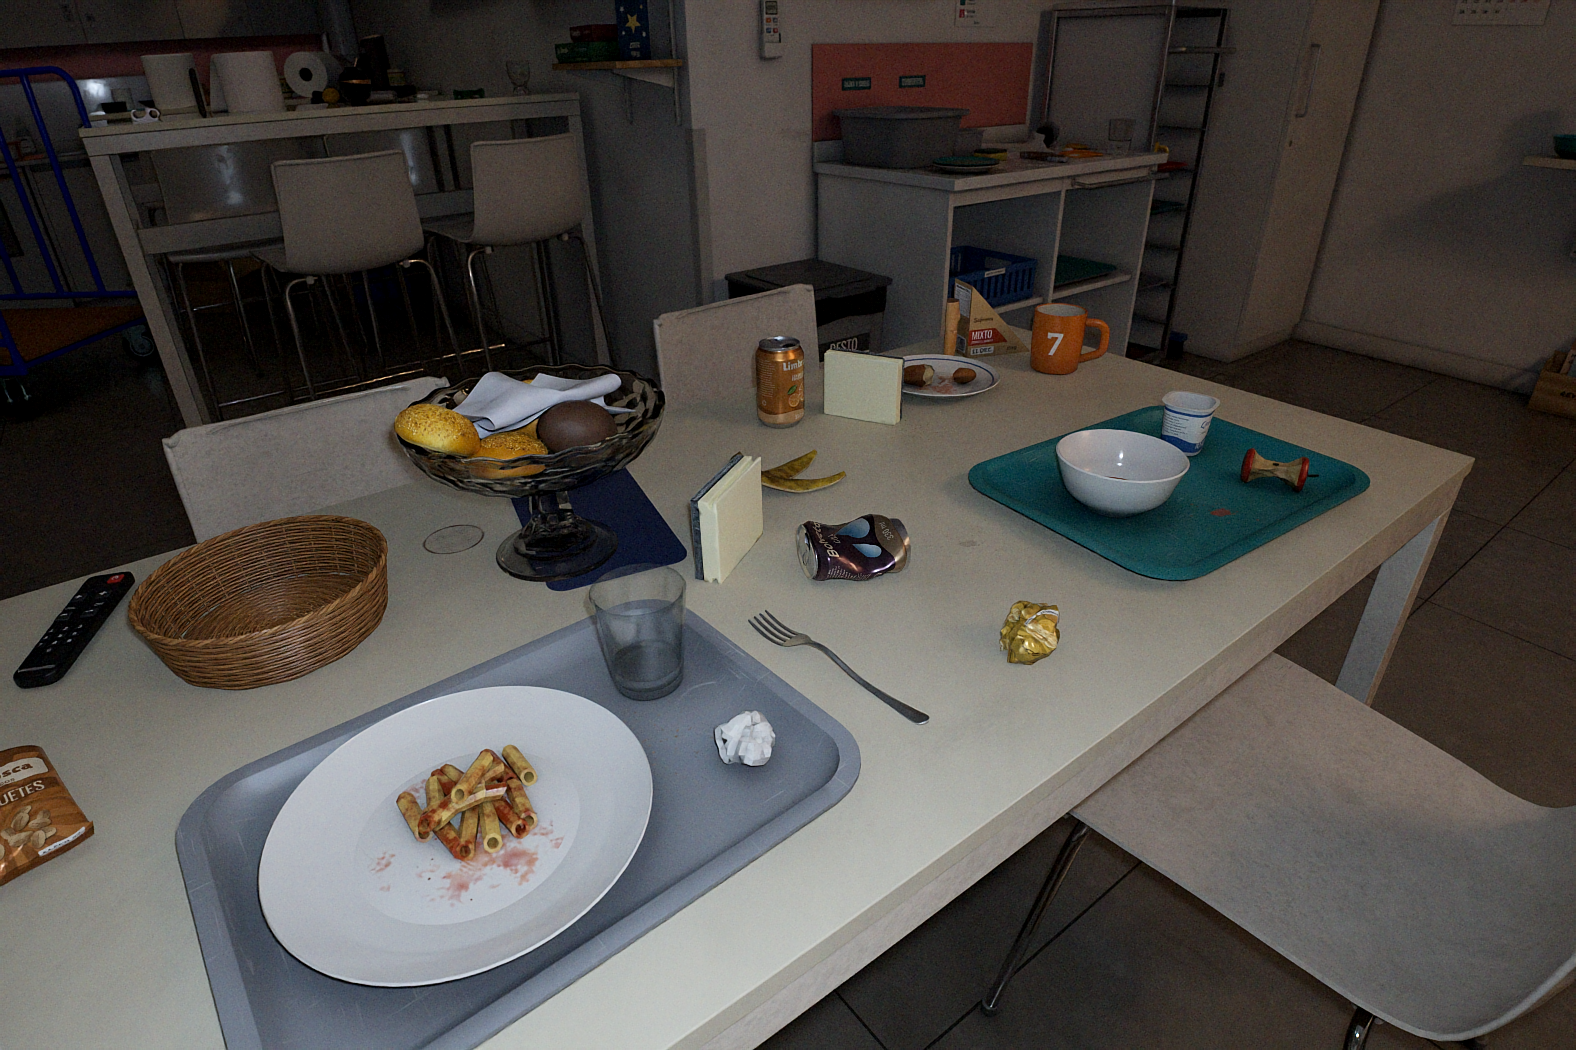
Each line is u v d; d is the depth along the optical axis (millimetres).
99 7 4535
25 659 724
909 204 2387
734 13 2304
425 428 719
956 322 1381
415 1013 458
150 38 4723
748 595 819
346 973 454
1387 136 3364
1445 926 849
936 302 2423
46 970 482
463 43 3515
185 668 693
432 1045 425
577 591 832
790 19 2410
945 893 584
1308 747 1040
